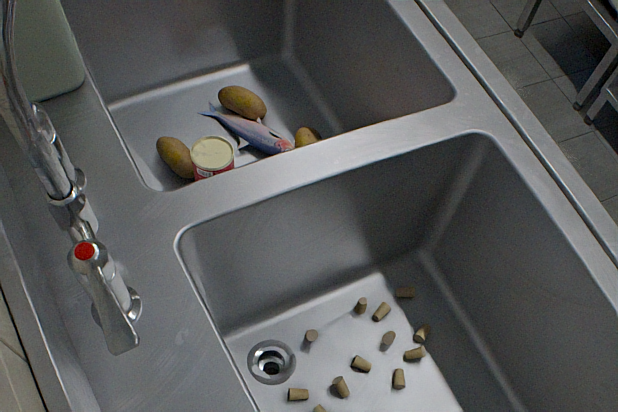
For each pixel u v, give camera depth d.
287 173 0.592
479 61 0.684
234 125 0.942
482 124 0.660
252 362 0.837
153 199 0.559
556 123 1.905
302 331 0.864
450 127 0.650
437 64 0.682
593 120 1.923
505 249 0.738
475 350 0.897
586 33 2.093
